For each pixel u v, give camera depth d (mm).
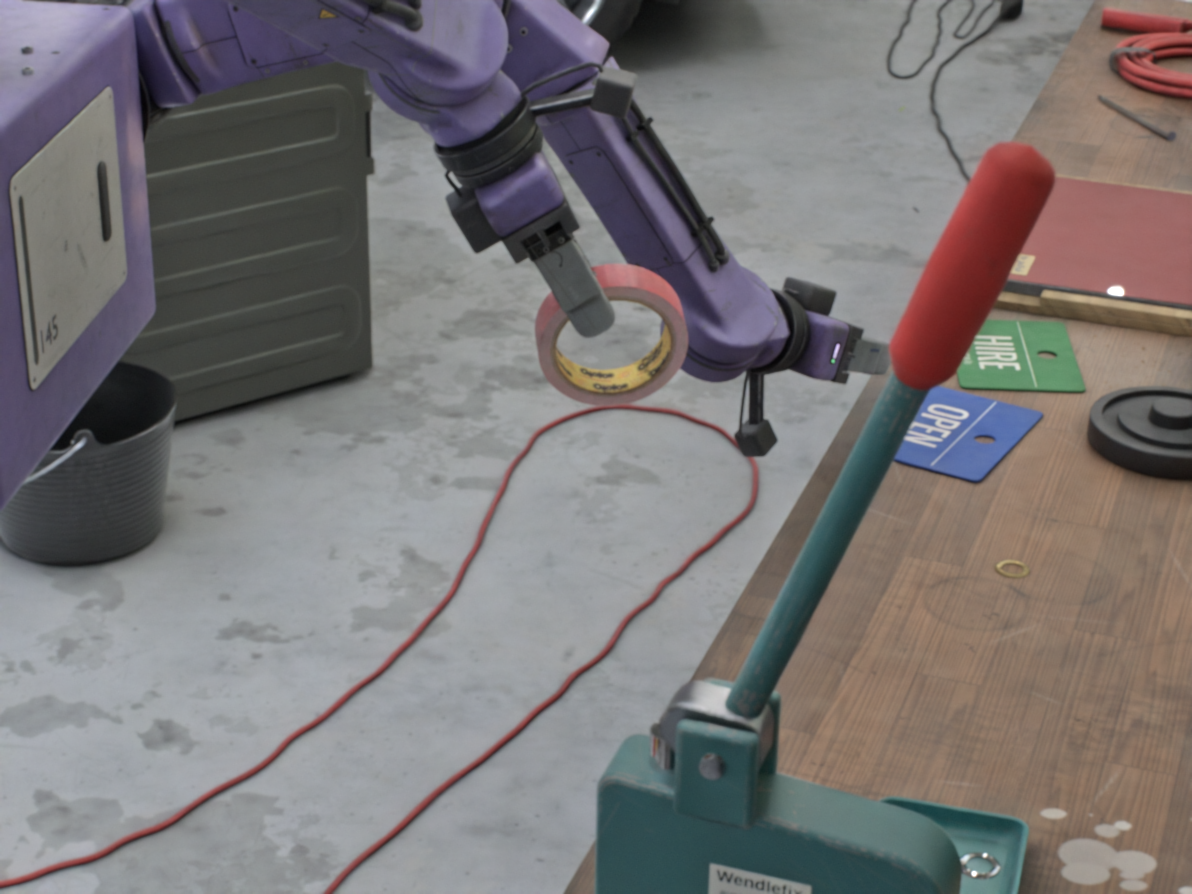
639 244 1762
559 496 3860
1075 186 2426
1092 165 2553
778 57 6049
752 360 1809
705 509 3828
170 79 1721
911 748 1534
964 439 1938
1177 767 1520
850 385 4265
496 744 3191
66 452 3486
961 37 6219
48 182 1513
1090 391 2033
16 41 1579
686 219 1756
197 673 3356
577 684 3347
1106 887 1405
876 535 1794
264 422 4089
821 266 4776
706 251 1760
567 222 1482
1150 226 2327
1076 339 2132
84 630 3457
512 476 3921
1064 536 1797
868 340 1919
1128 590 1724
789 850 1097
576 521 3784
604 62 1715
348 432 4059
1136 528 1810
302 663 3385
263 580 3597
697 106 5682
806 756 1524
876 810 1109
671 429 4091
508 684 3344
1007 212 933
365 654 3410
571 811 3070
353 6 1371
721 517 3804
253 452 3985
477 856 2980
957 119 5626
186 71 1723
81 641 3429
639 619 3511
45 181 1507
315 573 3619
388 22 1390
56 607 3515
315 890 2912
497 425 4094
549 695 3320
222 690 3317
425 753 3185
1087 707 1582
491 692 3324
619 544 3717
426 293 4616
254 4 1369
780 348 1832
